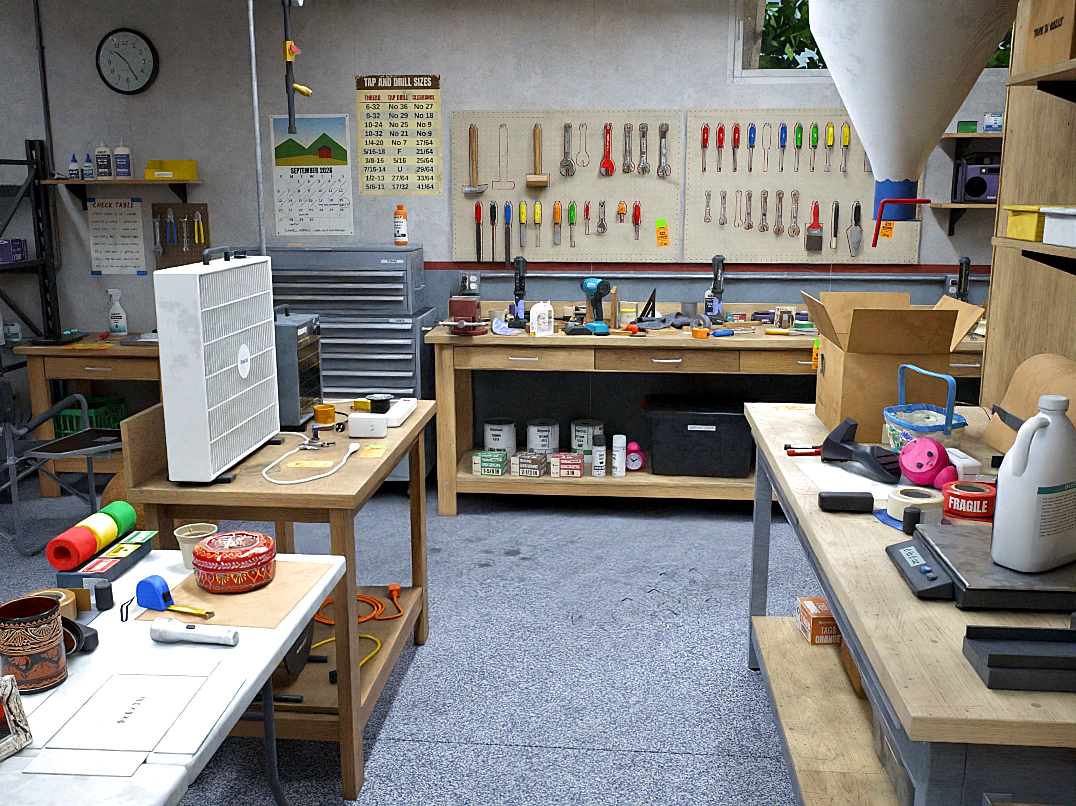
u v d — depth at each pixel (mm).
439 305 5418
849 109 2768
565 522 4904
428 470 5259
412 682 3331
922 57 2553
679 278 5275
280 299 5118
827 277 5182
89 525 2239
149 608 2093
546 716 3118
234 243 5449
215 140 5344
